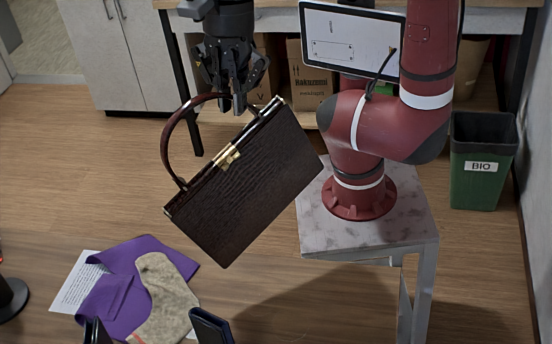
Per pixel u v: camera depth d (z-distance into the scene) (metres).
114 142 3.143
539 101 2.132
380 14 1.120
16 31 4.221
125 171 2.934
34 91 3.696
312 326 1.035
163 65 2.937
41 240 1.288
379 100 1.187
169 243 2.508
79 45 2.966
